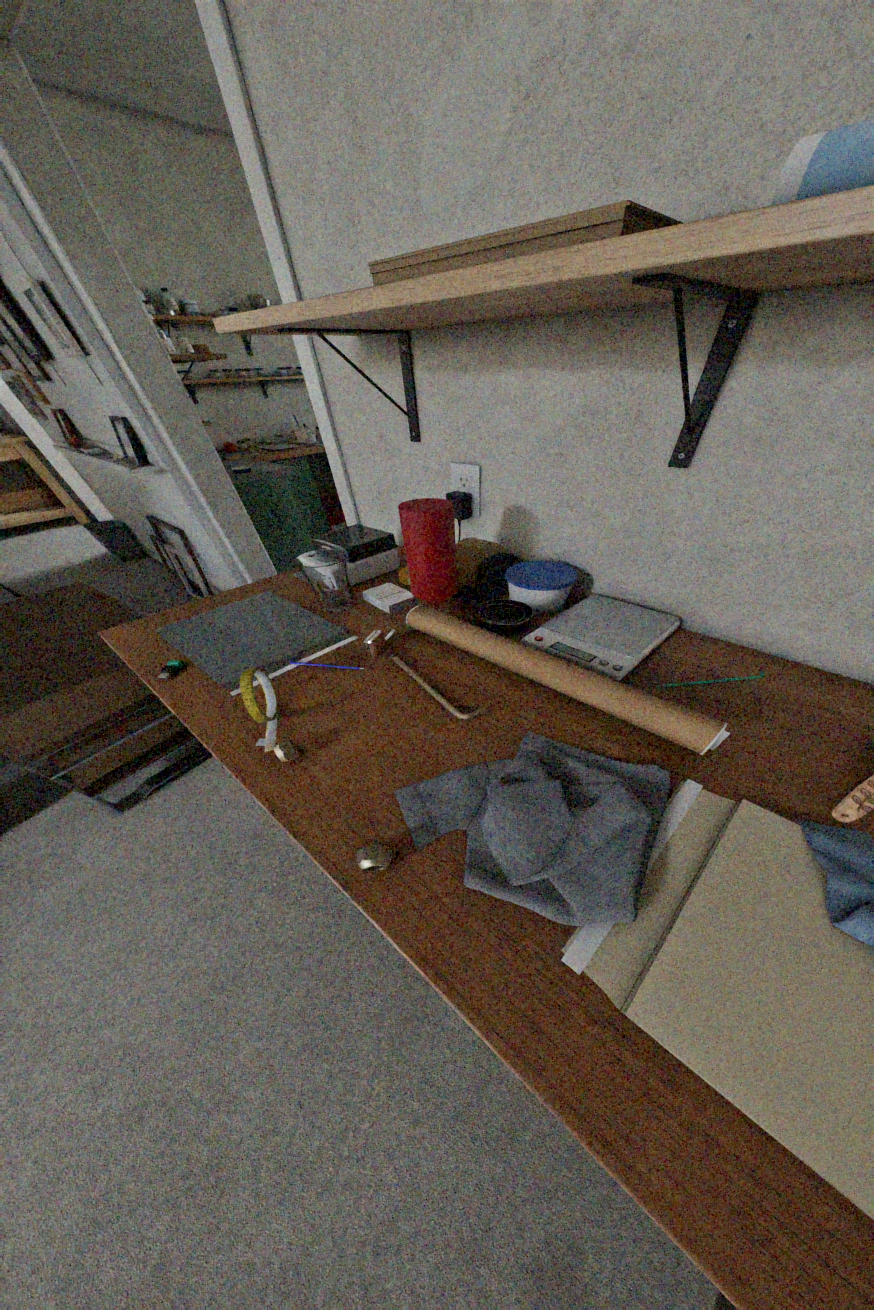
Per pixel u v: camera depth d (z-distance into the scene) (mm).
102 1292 614
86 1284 620
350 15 432
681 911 316
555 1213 658
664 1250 628
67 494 3685
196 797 1329
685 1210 211
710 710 507
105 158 1774
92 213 1095
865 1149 219
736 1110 238
